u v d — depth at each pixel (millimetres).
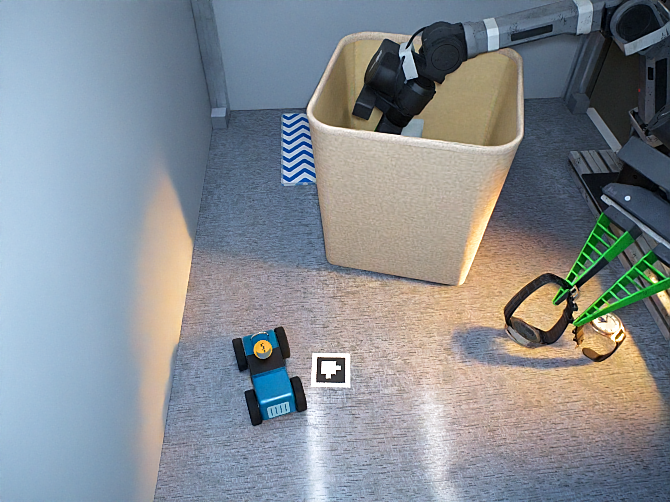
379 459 767
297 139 1293
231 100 1368
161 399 790
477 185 774
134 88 738
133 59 740
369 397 833
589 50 1285
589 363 871
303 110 1387
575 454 770
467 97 993
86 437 532
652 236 581
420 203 829
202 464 765
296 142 1285
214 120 1315
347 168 807
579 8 798
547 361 875
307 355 886
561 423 802
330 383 850
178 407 825
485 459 766
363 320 933
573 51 1328
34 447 435
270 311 948
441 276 957
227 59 1288
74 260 525
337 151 786
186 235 1001
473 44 830
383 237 911
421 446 780
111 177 635
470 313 942
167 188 884
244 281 996
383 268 979
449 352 888
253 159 1247
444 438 788
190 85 1104
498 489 738
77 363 520
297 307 954
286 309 951
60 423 480
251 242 1064
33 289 446
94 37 604
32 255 447
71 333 511
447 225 853
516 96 826
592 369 864
